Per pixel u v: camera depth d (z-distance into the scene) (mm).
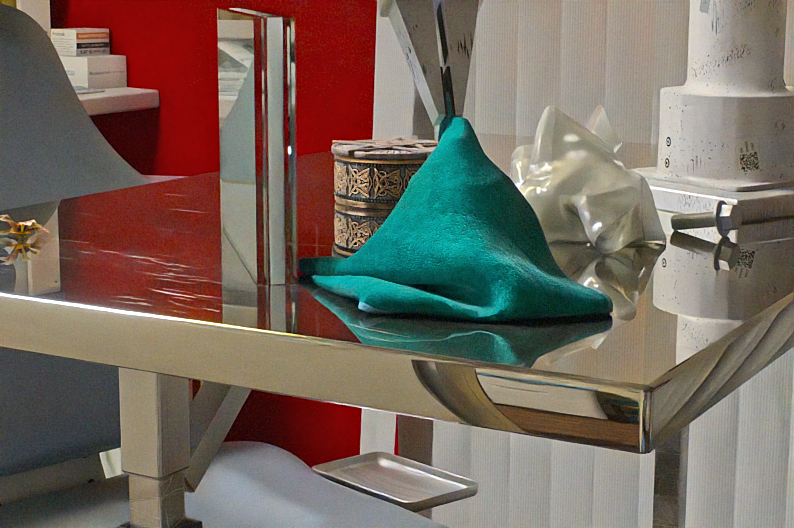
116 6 3334
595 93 2362
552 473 2498
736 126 1247
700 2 1269
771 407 2219
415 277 888
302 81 2969
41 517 1729
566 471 2485
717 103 1248
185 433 924
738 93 1257
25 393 1728
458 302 881
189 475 940
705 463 2301
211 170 3190
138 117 3333
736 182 1252
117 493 1802
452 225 879
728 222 1123
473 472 2617
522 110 2442
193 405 967
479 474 2612
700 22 1272
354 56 2864
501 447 2590
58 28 3490
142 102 3220
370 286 873
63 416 1756
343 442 3027
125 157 3384
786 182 1261
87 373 1785
